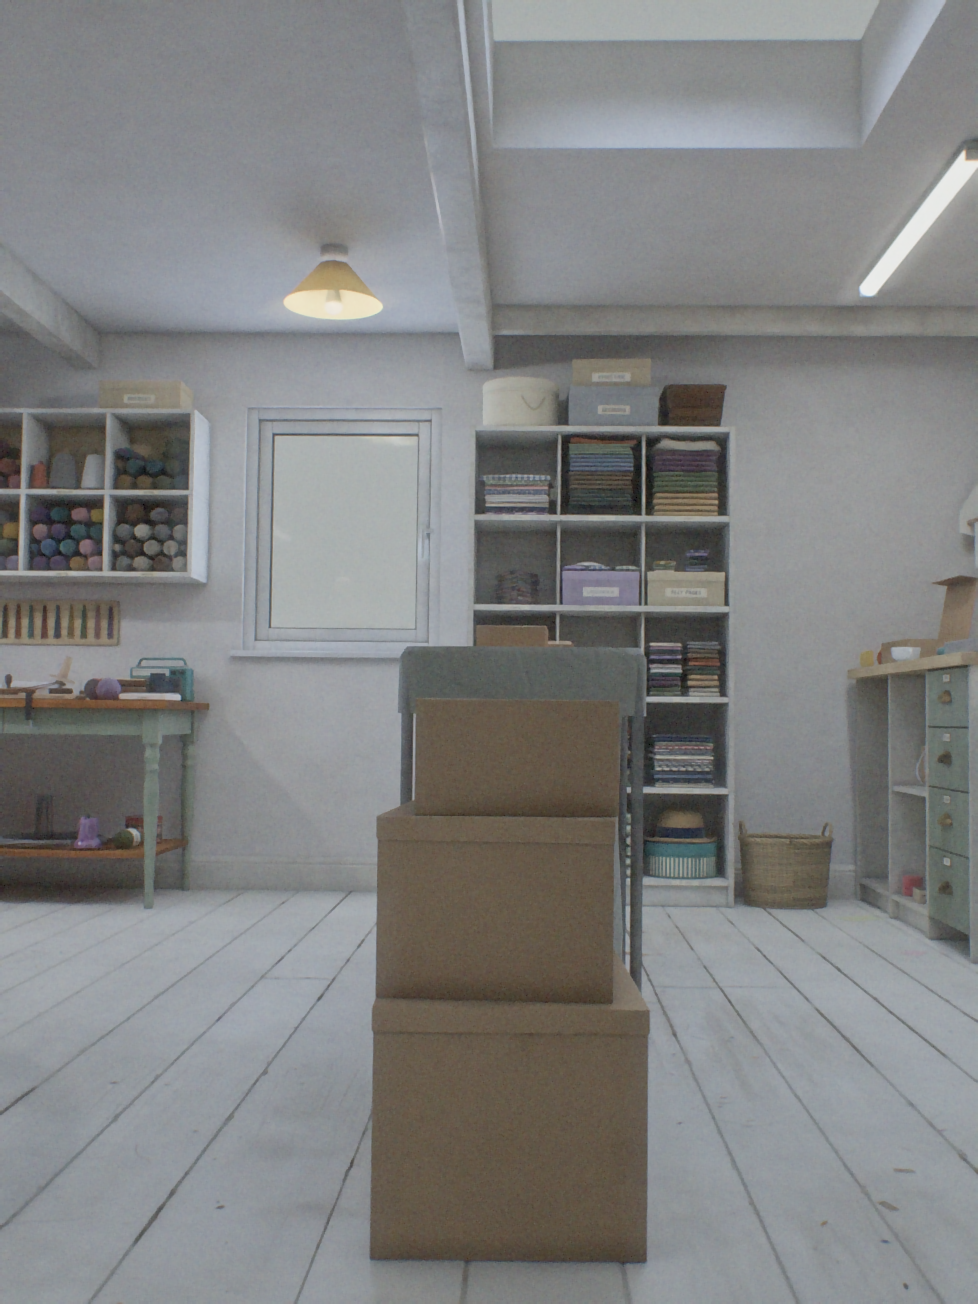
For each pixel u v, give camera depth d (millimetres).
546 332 5157
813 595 5434
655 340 5501
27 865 5459
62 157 3820
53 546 5300
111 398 5318
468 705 1822
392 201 4117
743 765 5411
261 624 5547
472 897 1796
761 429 5471
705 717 5394
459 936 1795
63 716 4873
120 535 5284
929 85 3329
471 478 5142
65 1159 2110
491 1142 1739
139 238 4462
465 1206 1735
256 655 5454
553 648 2360
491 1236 1733
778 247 4477
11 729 4877
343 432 5575
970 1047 2909
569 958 1782
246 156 3798
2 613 5516
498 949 1790
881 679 5341
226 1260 1725
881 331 5094
